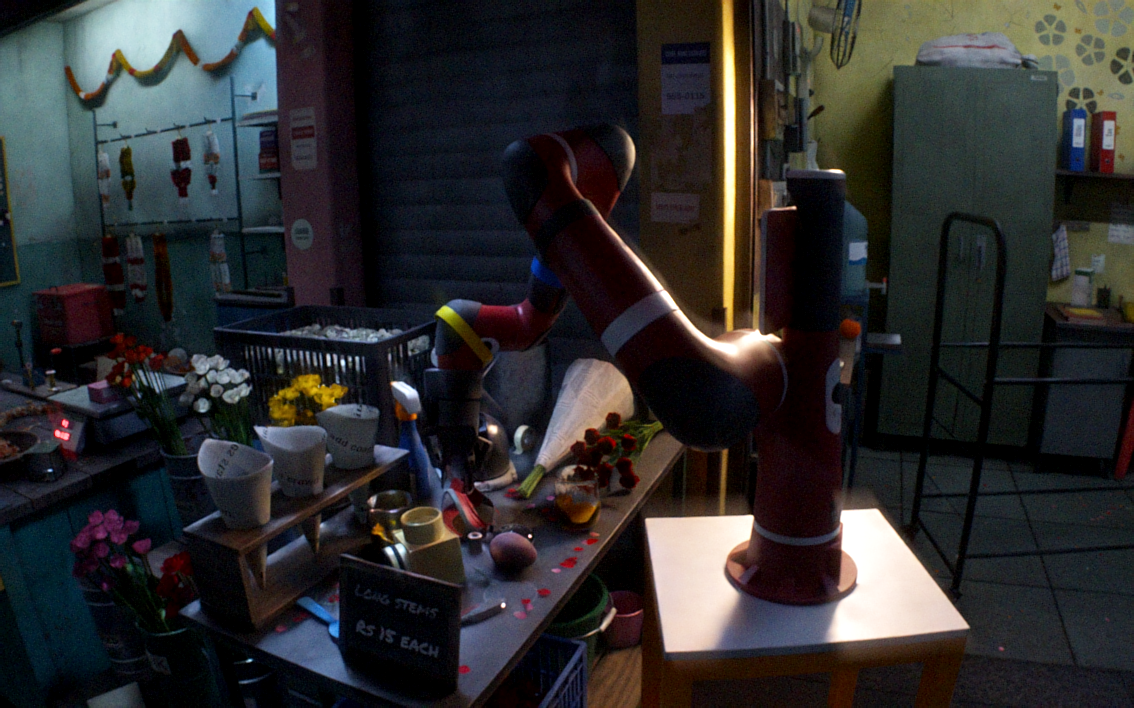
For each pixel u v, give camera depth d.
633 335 0.914
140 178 4.583
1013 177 3.000
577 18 1.909
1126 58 3.003
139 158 4.548
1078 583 2.213
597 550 1.222
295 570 1.129
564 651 1.473
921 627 0.924
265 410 1.850
